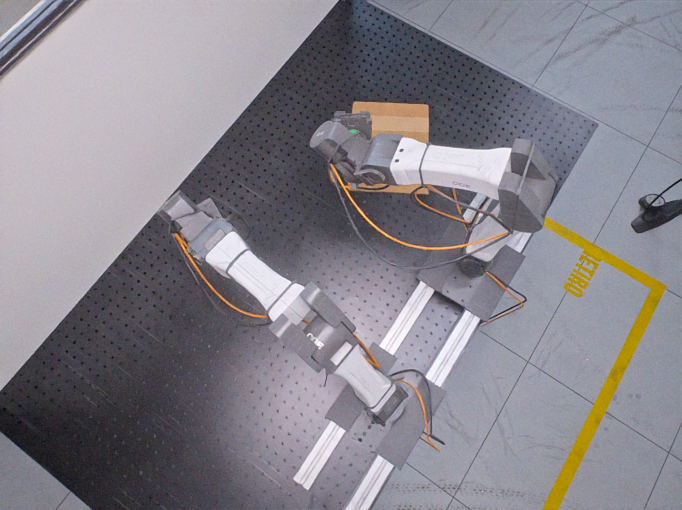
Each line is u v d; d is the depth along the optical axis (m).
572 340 1.812
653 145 2.072
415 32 1.308
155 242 1.121
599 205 1.985
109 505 0.949
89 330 1.057
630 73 2.188
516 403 1.742
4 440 1.709
